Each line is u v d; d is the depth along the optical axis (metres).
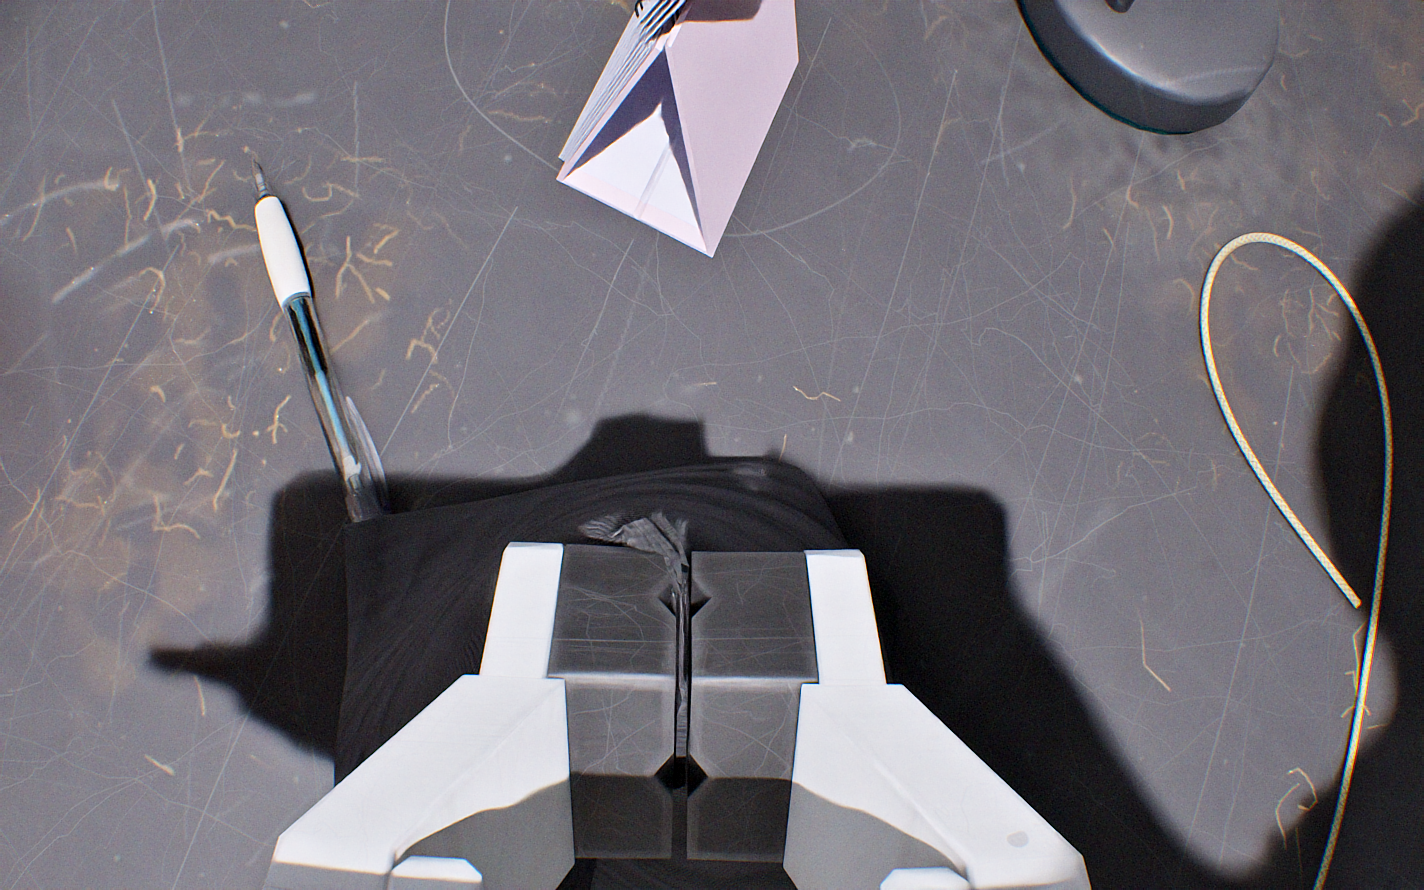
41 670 0.334
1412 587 0.370
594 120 0.343
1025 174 0.401
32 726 0.329
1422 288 0.403
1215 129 0.413
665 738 0.087
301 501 0.354
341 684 0.341
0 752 0.325
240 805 0.329
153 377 0.362
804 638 0.088
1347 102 0.424
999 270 0.390
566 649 0.087
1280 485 0.377
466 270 0.378
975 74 0.410
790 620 0.090
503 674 0.084
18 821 0.320
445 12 0.403
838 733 0.081
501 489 0.360
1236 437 0.377
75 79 0.389
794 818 0.090
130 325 0.366
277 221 0.366
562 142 0.392
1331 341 0.393
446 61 0.398
